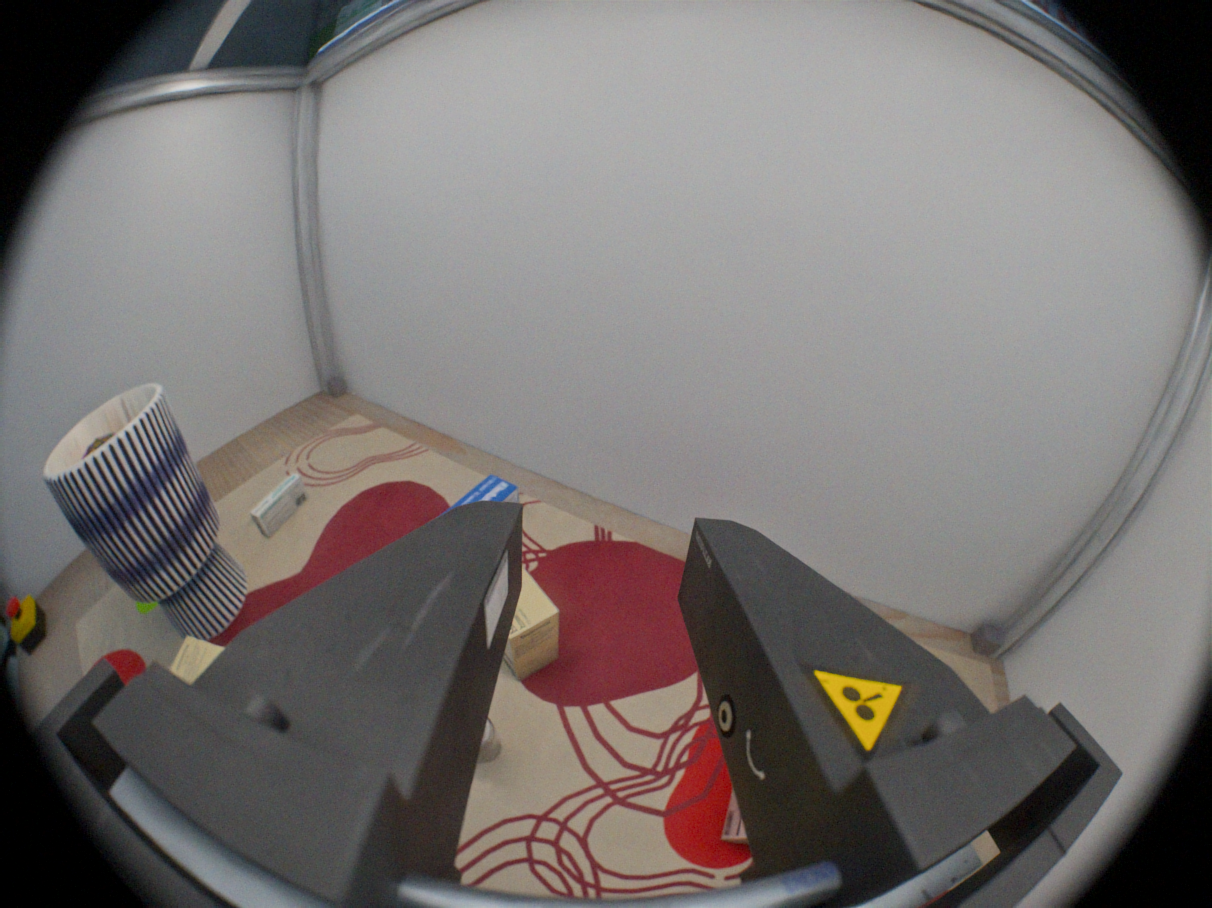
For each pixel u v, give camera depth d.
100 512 0.134
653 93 0.277
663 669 0.379
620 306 0.425
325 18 0.577
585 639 0.400
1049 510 0.277
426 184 0.433
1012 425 0.274
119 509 0.153
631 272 0.398
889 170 0.228
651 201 0.346
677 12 0.210
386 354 0.655
